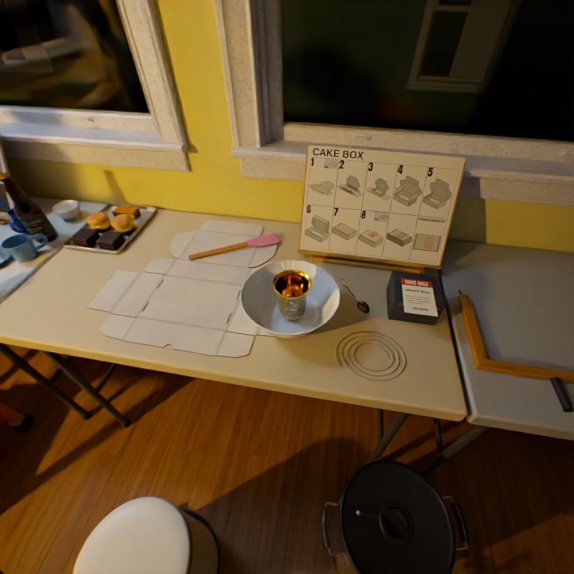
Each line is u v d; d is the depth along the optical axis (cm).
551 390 65.6
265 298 81.2
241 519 108.2
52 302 82.3
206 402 138.0
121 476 117.2
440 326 77.5
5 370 148.1
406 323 78.1
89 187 114.7
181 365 69.5
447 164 80.9
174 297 83.5
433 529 74.4
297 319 77.6
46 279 88.5
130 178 108.7
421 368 69.2
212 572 91.7
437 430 100.7
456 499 112.7
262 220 110.0
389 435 86.6
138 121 99.5
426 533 73.8
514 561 100.4
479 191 89.2
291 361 70.4
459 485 115.8
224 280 88.2
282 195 103.3
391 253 91.3
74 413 133.9
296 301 70.5
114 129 102.3
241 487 115.1
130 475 117.5
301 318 77.9
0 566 96.3
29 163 111.5
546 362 70.4
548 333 76.1
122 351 71.8
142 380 145.2
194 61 79.3
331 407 136.8
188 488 114.7
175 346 72.6
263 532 105.7
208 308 80.8
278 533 105.6
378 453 98.7
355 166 84.6
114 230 105.2
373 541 72.7
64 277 89.1
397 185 84.6
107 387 142.5
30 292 84.9
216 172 101.3
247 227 106.4
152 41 75.8
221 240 101.2
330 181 87.0
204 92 84.3
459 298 82.7
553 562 99.7
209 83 82.5
